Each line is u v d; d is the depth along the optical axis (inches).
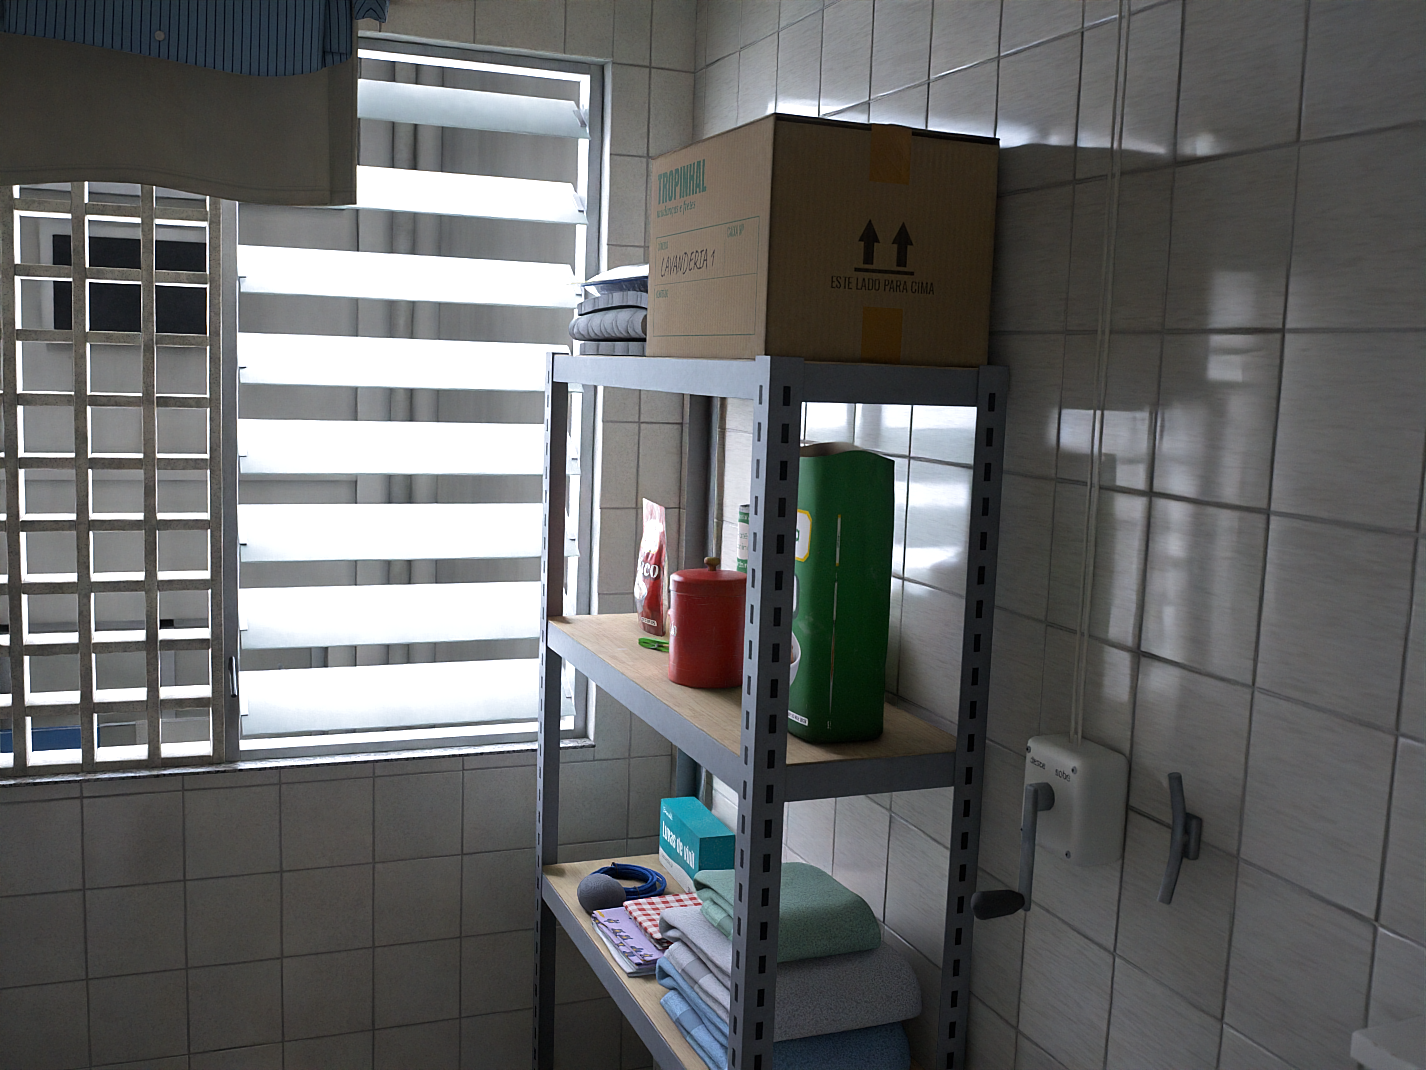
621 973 74.94
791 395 55.27
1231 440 47.32
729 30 88.51
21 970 85.28
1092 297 54.35
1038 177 57.57
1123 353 52.63
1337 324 42.91
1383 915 41.45
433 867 94.55
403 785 93.03
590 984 100.12
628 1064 102.11
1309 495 44.08
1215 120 47.77
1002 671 60.55
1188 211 49.15
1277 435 45.34
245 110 61.91
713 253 60.94
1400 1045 32.06
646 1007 71.06
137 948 87.79
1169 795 50.46
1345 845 42.82
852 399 56.42
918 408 67.01
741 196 57.94
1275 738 45.56
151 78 59.84
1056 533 56.76
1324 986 43.62
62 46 58.57
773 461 55.34
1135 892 52.29
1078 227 55.11
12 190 80.76
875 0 70.43
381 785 92.46
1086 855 51.93
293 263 89.71
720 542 91.02
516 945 97.57
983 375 58.51
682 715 65.02
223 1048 90.67
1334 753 43.22
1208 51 48.02
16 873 84.48
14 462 82.67
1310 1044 44.16
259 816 89.67
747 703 57.25
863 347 57.50
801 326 56.34
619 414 95.43
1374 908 41.77
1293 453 44.69
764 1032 58.59
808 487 59.93
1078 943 55.61
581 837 98.38
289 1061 92.45
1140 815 52.00
